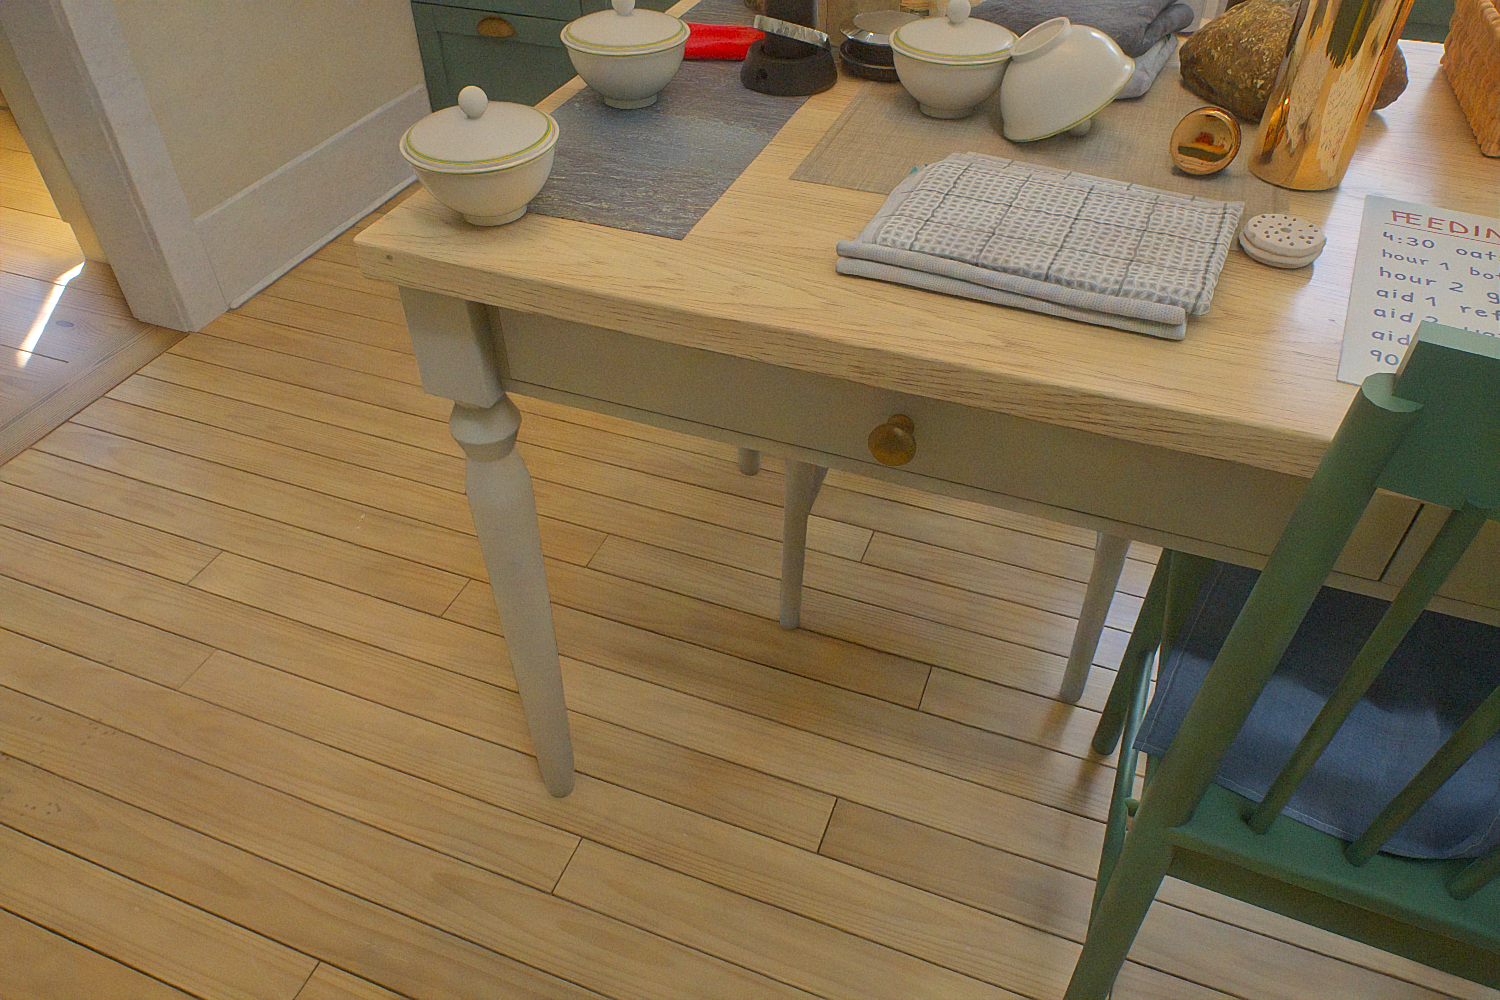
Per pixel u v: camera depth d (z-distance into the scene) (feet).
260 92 6.889
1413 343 1.475
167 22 6.131
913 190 2.612
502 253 2.498
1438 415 1.489
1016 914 3.847
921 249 2.395
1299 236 2.415
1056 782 4.263
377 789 4.251
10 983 3.674
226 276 6.907
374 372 6.448
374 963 3.721
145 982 3.674
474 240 2.546
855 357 2.230
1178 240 2.395
